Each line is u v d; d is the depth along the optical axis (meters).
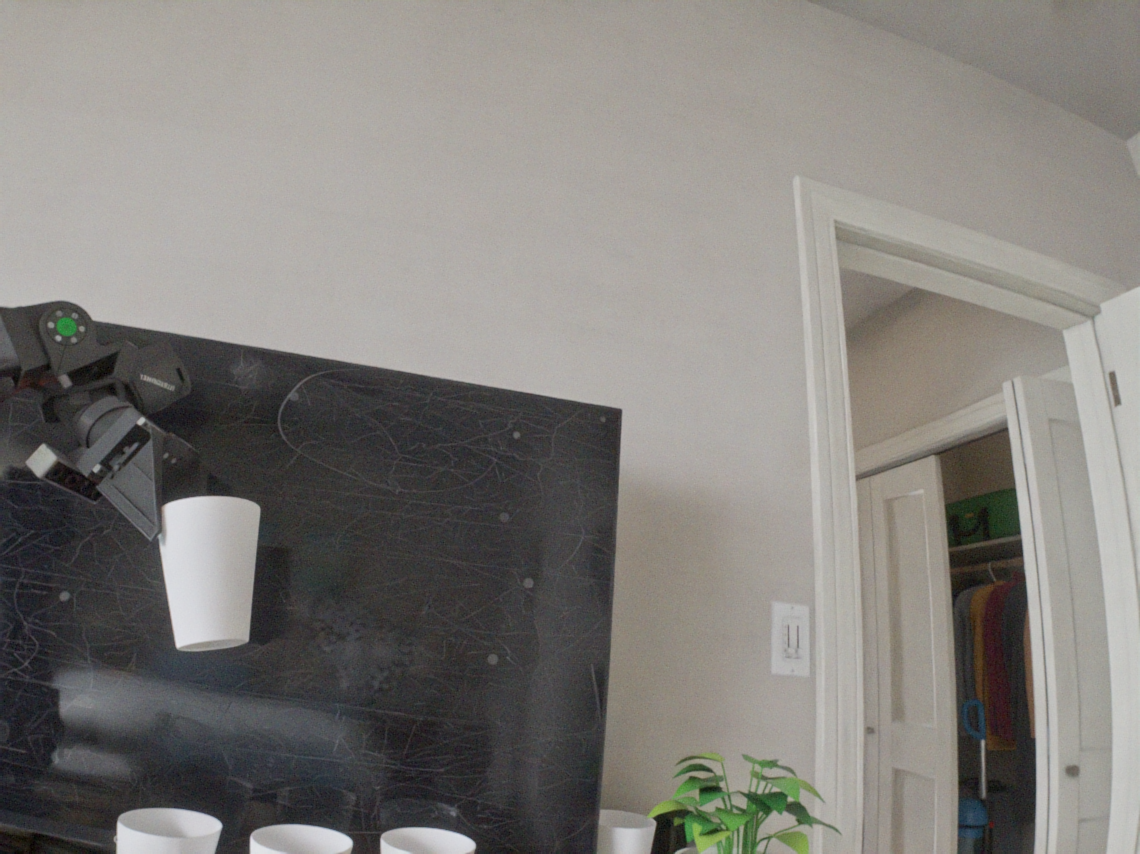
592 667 0.744
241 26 1.135
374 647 0.700
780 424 1.116
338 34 1.173
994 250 1.361
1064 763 1.405
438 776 0.676
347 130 1.111
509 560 0.760
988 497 2.966
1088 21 1.375
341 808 0.647
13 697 0.608
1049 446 1.671
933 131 1.463
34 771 0.592
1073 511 1.622
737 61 1.377
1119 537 1.305
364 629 0.703
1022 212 1.452
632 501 1.017
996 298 1.431
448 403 0.802
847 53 1.480
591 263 1.133
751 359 1.144
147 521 0.543
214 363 0.756
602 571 0.780
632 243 1.164
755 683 0.970
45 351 0.579
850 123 1.398
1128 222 1.570
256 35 1.135
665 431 1.065
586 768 0.709
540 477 0.799
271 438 0.745
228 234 1.008
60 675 0.625
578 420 0.832
